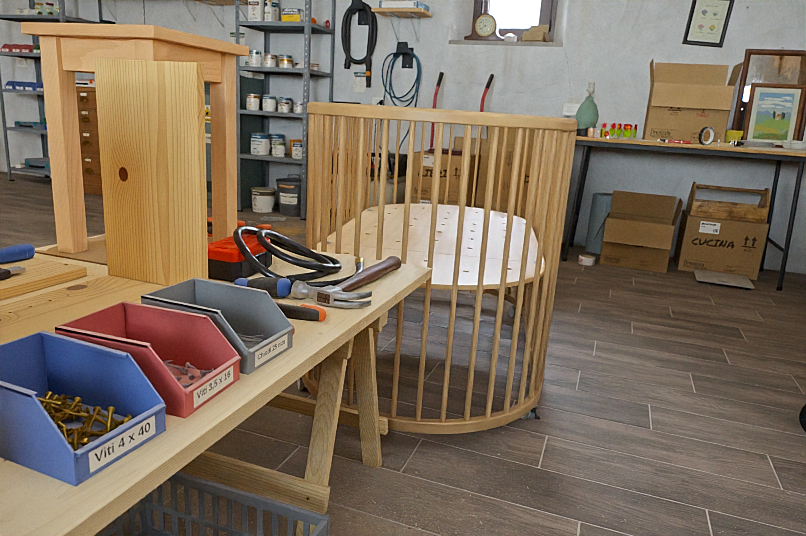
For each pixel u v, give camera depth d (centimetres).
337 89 473.1
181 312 71.7
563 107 417.9
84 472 51.0
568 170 162.8
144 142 95.0
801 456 164.0
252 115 484.4
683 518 134.4
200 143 92.0
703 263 370.3
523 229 225.4
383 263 121.5
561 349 231.1
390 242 187.6
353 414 142.7
